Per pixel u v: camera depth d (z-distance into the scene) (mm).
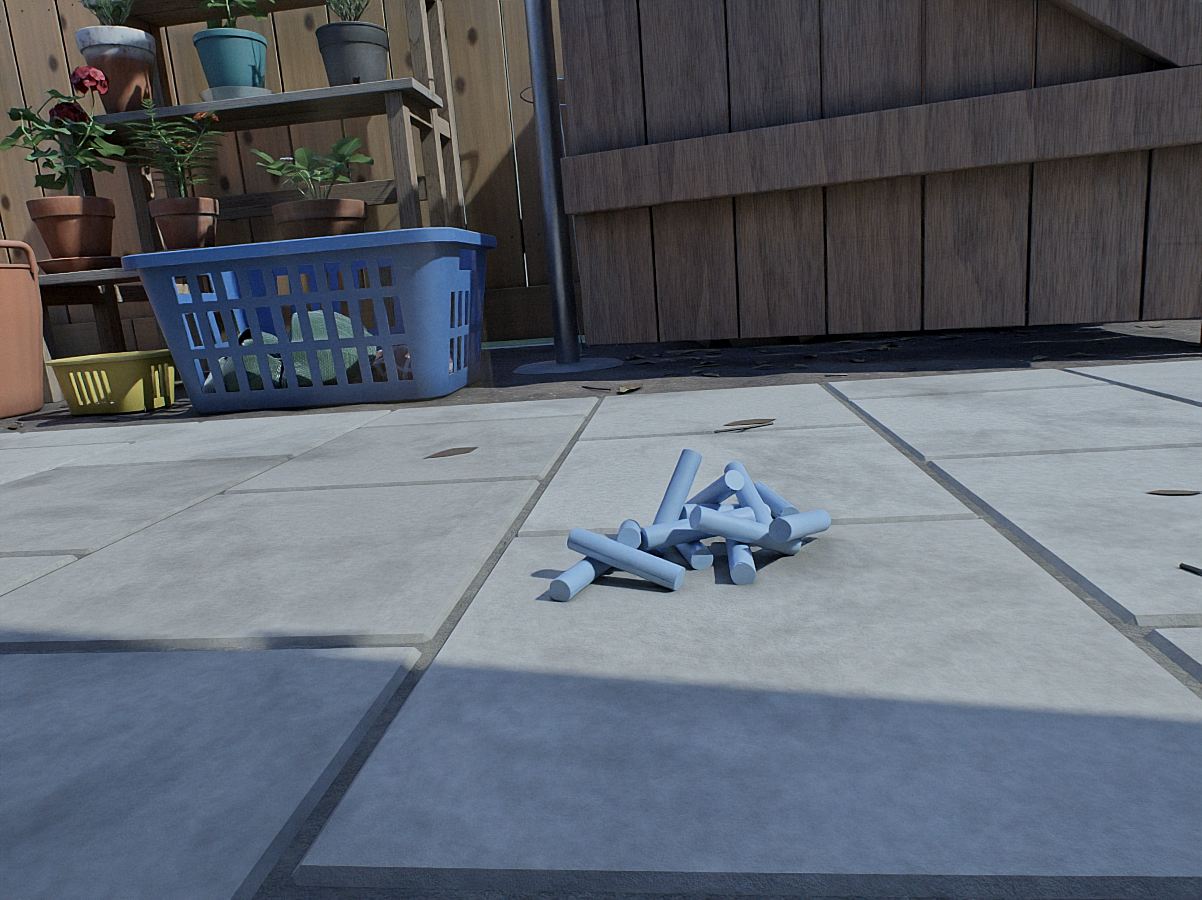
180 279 2225
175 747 289
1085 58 1011
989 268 1105
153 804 256
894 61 1094
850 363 1234
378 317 1149
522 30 1983
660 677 312
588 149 1289
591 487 612
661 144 1205
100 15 1869
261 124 1827
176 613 420
